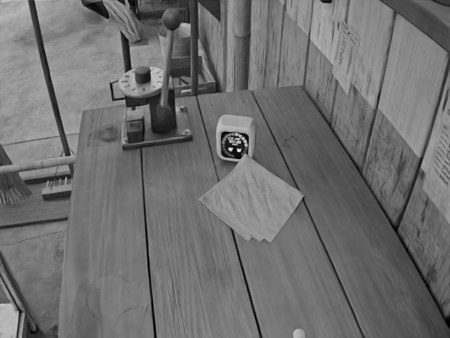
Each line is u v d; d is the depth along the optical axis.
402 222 0.693
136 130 0.853
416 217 0.647
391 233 0.697
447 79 0.529
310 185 0.795
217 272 0.639
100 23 3.599
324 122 0.966
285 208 0.741
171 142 0.887
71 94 2.603
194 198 0.765
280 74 1.312
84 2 0.563
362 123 0.813
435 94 0.563
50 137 2.238
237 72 1.470
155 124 0.890
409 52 0.617
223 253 0.668
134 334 0.551
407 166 0.664
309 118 0.977
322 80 0.990
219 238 0.692
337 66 0.892
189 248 0.675
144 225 0.712
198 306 0.591
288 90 1.079
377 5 0.692
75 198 0.758
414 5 0.293
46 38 3.385
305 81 1.104
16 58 3.091
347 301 0.594
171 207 0.746
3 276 1.119
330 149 0.885
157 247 0.675
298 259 0.658
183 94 2.348
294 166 0.839
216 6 2.186
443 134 0.550
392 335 0.543
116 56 3.035
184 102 1.024
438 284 0.587
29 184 1.899
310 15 1.011
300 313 0.581
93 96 2.577
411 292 0.599
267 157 0.861
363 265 0.645
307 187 0.791
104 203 0.750
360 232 0.701
